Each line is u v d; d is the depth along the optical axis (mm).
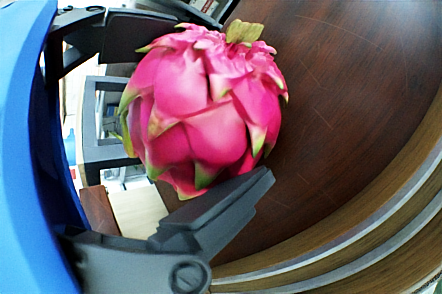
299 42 91
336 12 64
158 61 51
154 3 1002
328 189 91
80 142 245
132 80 54
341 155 84
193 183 71
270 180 53
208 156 57
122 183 1844
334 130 86
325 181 93
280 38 101
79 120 267
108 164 282
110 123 1803
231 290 109
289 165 111
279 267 73
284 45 100
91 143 264
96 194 193
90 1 595
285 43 99
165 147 56
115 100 1619
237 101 51
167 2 1062
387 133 60
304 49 90
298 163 106
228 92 51
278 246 110
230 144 57
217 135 54
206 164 59
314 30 81
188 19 1354
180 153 57
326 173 92
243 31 52
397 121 53
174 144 55
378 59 54
